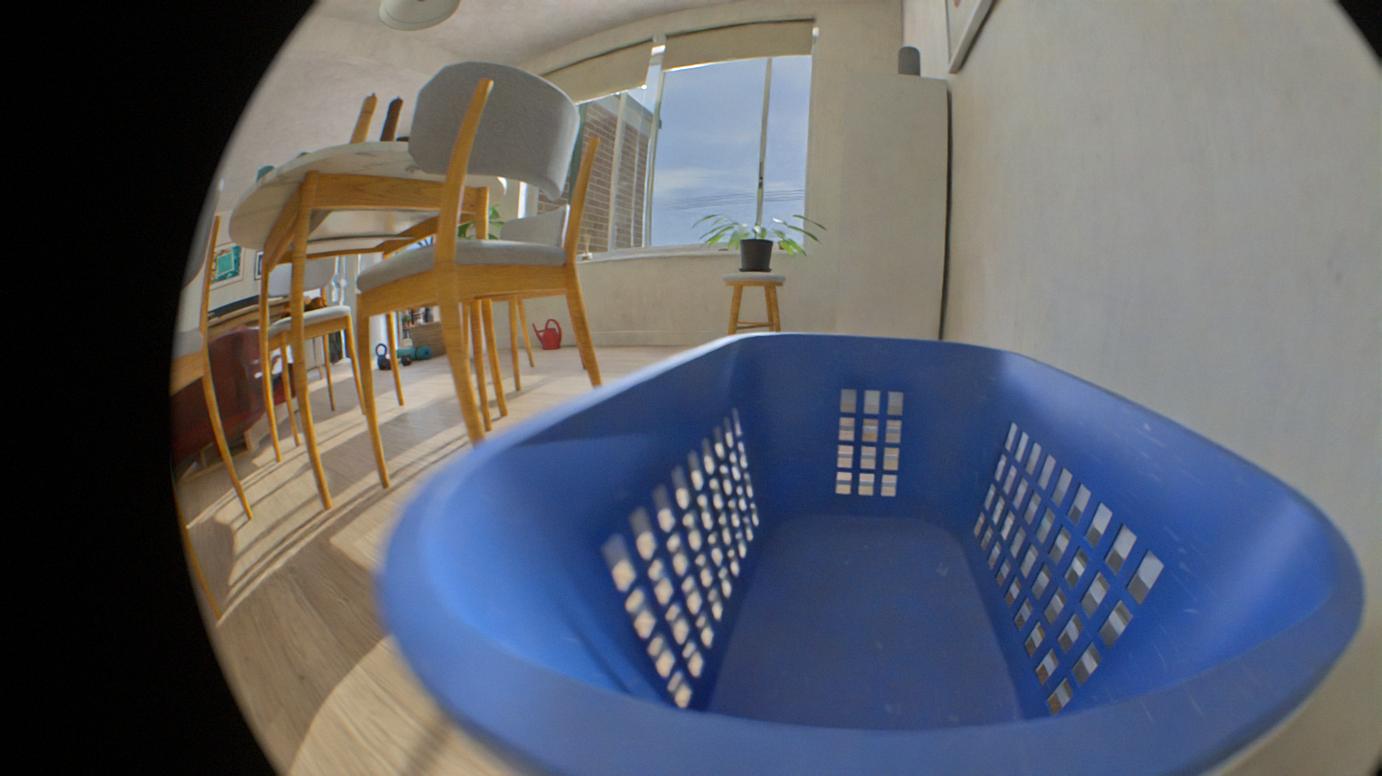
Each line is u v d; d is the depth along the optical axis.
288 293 0.507
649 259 2.442
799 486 0.592
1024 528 0.371
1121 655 0.187
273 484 0.317
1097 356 0.379
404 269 0.378
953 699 0.290
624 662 0.187
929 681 0.313
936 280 1.083
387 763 0.096
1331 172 0.062
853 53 1.958
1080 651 0.229
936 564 0.489
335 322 0.720
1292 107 0.070
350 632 0.197
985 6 0.498
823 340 0.569
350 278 2.534
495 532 0.117
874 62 1.972
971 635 0.366
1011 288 0.630
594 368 0.842
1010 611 0.350
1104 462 0.267
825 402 0.581
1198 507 0.163
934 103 0.925
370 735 0.107
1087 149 0.348
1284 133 0.088
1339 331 0.089
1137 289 0.301
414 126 0.288
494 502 0.122
